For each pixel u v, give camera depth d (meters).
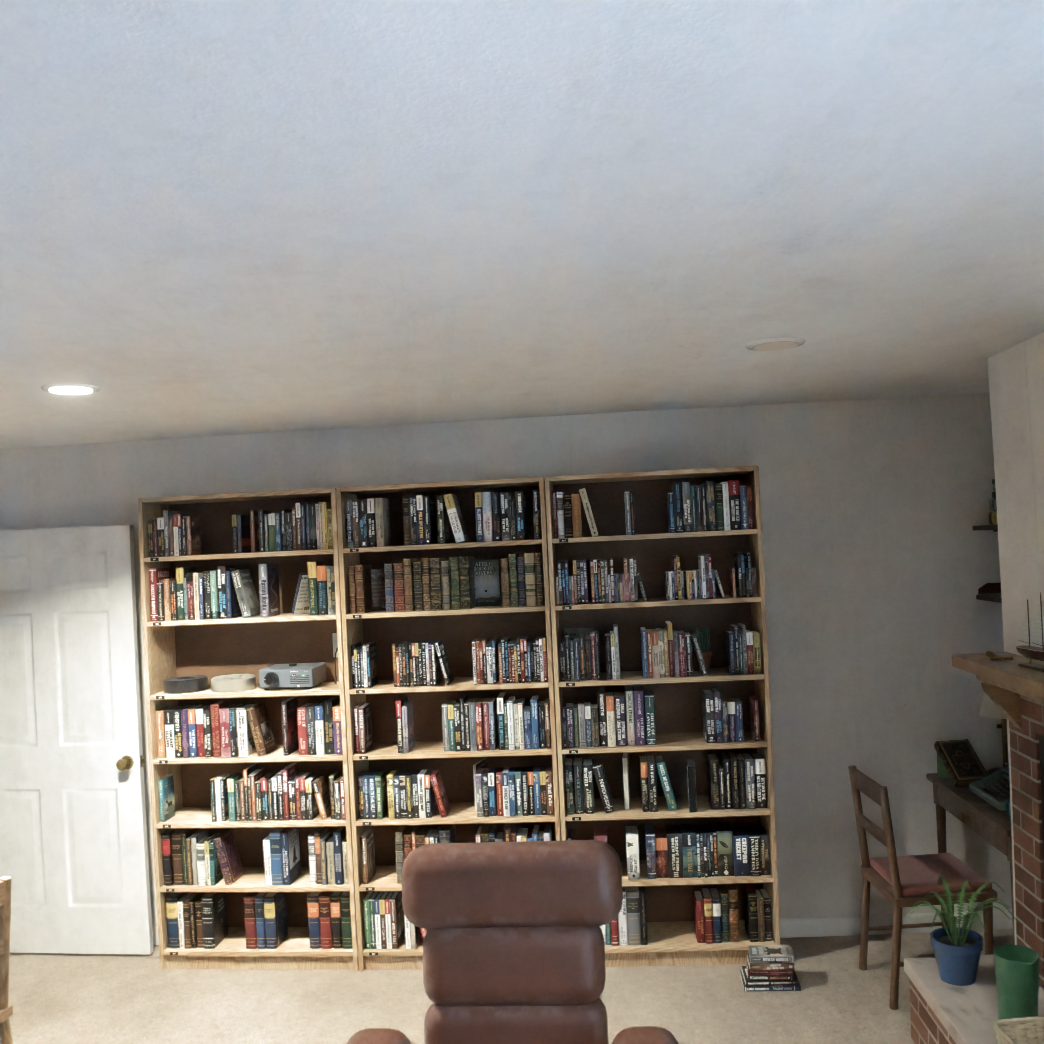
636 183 1.589
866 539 4.313
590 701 4.381
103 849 4.398
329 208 1.637
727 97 1.285
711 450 4.373
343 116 1.290
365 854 4.194
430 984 2.480
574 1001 2.447
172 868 4.266
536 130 1.366
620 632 4.377
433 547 4.162
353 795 4.167
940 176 1.602
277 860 4.214
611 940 4.103
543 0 1.032
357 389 3.468
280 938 4.269
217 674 4.514
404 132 1.351
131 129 1.289
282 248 1.837
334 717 4.214
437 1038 2.449
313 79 1.182
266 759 4.199
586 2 1.039
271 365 2.956
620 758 4.366
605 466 4.408
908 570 4.296
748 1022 3.542
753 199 1.687
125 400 3.443
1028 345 3.040
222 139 1.339
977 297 2.472
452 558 4.189
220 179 1.483
